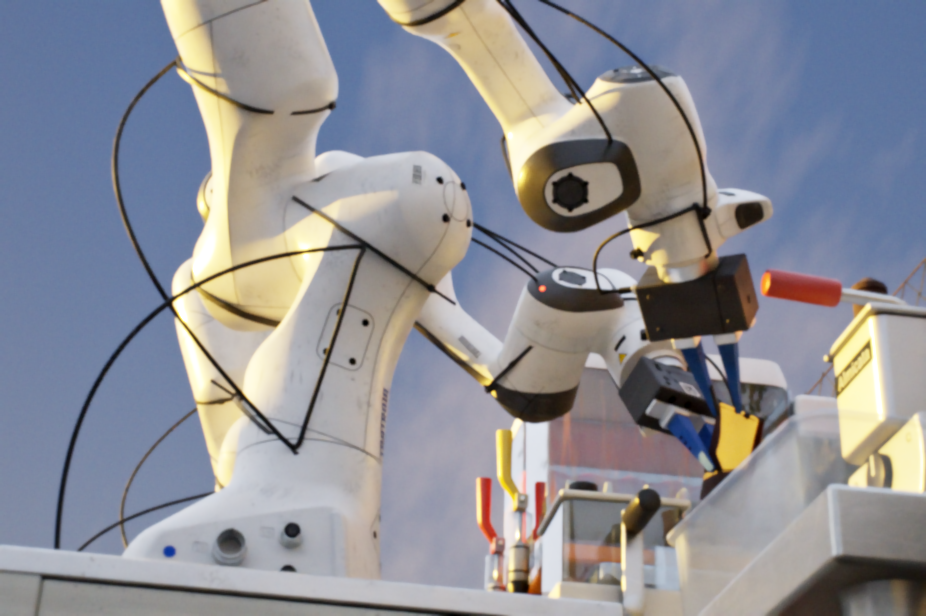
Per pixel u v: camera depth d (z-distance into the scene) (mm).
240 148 1173
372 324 1135
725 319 1412
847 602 743
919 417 1237
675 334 1438
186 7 1158
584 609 928
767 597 799
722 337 1437
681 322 1430
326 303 1127
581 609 928
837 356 1383
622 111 1343
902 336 1301
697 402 1579
